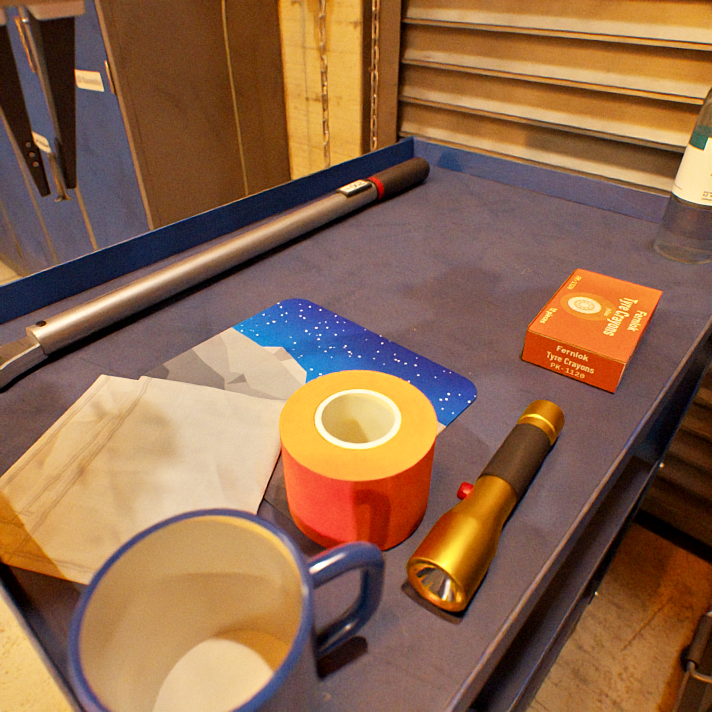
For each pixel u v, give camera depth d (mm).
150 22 1087
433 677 255
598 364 411
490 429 386
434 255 602
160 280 505
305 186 716
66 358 456
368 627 275
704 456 1177
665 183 984
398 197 740
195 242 622
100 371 442
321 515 292
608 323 437
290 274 570
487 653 230
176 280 515
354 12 1160
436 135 1255
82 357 457
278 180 1506
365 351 458
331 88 1297
